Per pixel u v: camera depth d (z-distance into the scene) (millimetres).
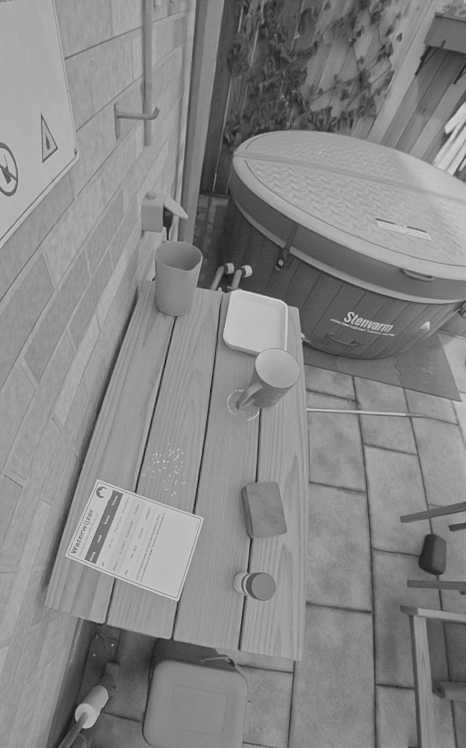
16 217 236
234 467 553
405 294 1266
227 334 692
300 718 1009
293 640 422
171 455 563
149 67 437
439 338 1957
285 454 564
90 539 493
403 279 1175
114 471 548
